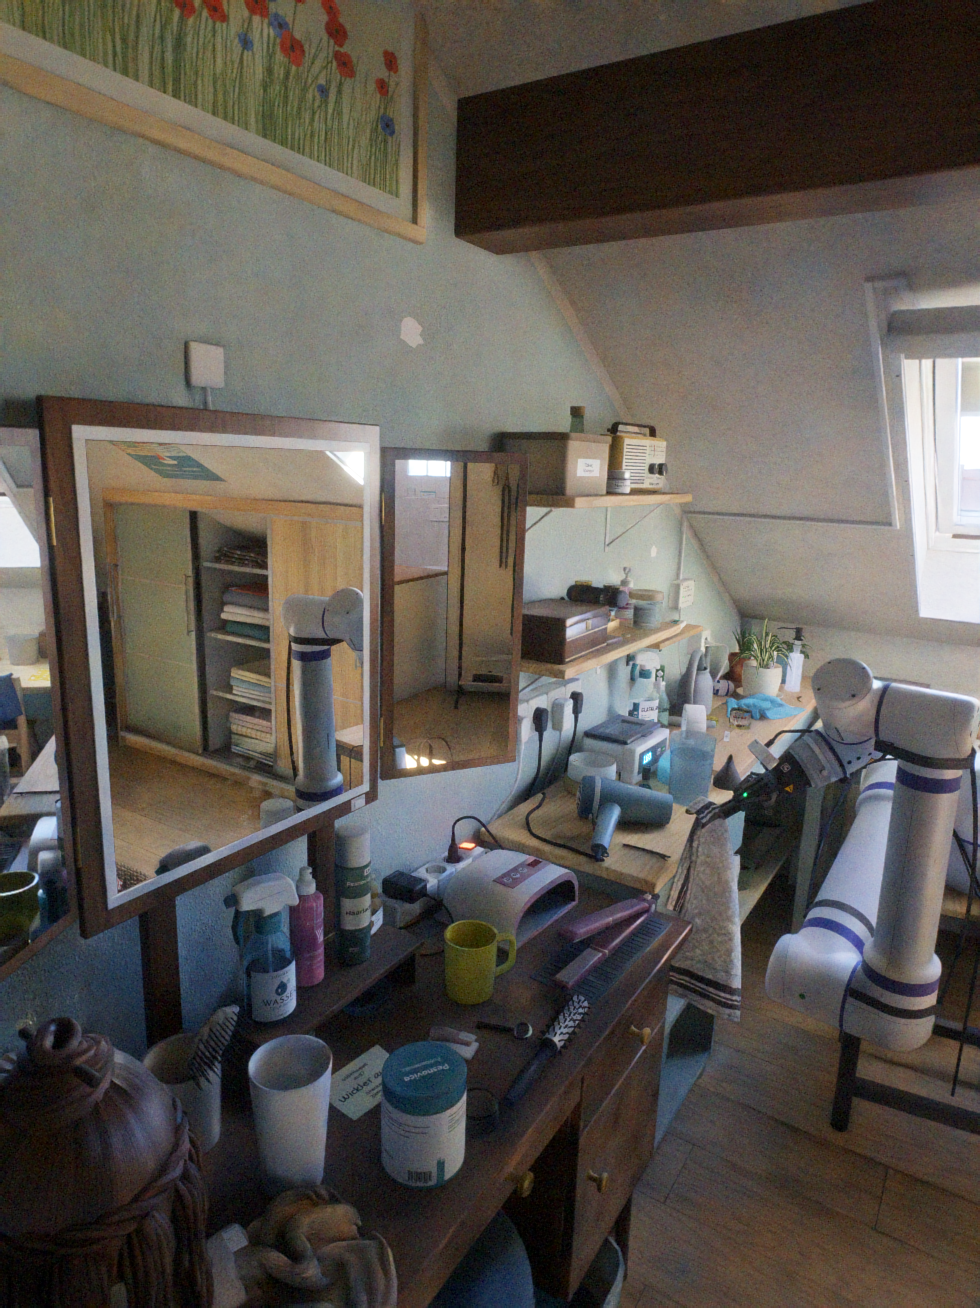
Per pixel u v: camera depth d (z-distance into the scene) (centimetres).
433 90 129.0
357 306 122.1
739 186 113.8
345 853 113.5
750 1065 220.8
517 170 130.6
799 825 309.9
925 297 151.9
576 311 175.6
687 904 160.5
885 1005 149.0
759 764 236.9
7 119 79.3
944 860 141.8
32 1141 55.0
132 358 93.6
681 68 115.3
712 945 162.0
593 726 216.5
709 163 115.4
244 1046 103.1
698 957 162.9
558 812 179.1
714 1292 159.4
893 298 153.7
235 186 101.6
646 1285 160.5
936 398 212.1
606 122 122.0
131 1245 54.9
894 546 230.4
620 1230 156.4
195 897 112.8
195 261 98.5
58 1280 52.5
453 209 137.4
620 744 194.2
